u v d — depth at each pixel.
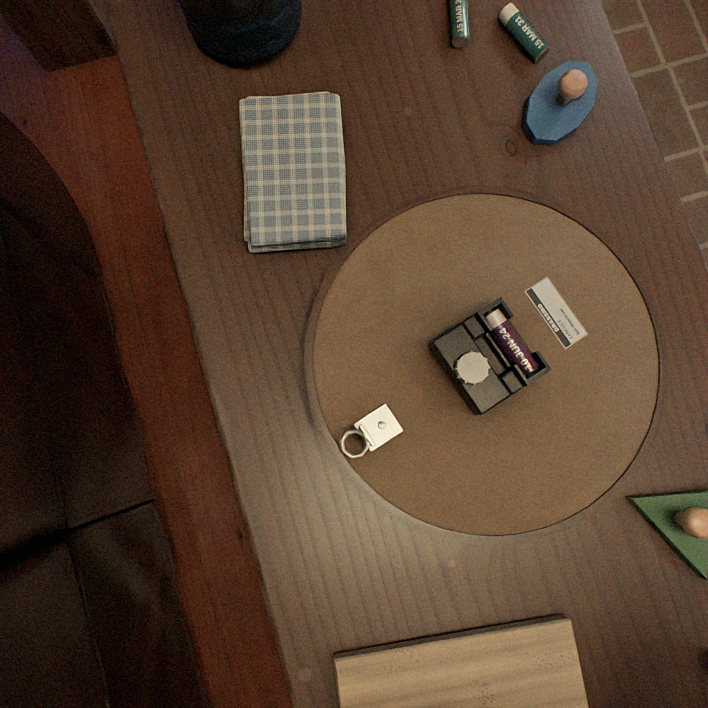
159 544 0.964
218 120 0.407
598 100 0.413
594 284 0.367
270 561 0.364
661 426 0.380
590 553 0.368
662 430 0.380
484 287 0.365
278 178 0.376
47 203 0.925
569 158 0.407
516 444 0.351
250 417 0.377
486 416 0.353
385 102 0.411
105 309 1.064
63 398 0.771
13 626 0.360
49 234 0.890
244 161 0.378
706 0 1.280
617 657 0.359
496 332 0.346
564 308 0.364
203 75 0.411
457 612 0.361
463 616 0.361
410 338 0.360
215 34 0.377
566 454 0.351
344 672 0.344
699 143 1.230
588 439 0.352
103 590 0.736
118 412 0.968
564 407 0.355
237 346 0.384
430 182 0.402
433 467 0.348
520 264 0.368
